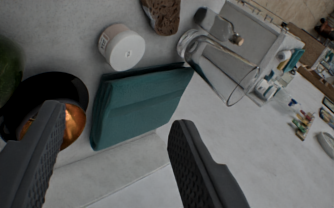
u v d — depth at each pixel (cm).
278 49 104.4
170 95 46.5
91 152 48.8
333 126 152.8
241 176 68.1
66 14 24.0
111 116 37.8
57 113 10.2
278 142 95.8
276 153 87.8
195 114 84.5
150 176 54.5
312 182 82.5
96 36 29.3
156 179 54.6
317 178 86.7
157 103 45.0
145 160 55.5
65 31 25.5
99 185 44.9
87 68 32.2
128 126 43.8
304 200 71.1
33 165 7.0
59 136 10.8
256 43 111.7
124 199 46.8
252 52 114.3
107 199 45.1
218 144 76.1
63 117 11.7
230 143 79.5
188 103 88.5
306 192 75.4
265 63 109.7
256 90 121.0
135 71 39.1
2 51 14.8
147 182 52.8
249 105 112.5
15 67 16.3
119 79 35.3
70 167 45.0
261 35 109.0
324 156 107.5
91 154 49.4
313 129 130.7
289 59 132.0
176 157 12.1
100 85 35.8
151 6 30.1
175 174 12.0
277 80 147.3
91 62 31.9
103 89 35.2
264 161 79.7
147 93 40.4
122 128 42.8
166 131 70.2
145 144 59.7
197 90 100.3
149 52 39.3
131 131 46.0
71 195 40.4
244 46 116.6
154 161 56.4
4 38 16.1
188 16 39.3
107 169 48.8
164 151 60.6
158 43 39.2
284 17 341.8
